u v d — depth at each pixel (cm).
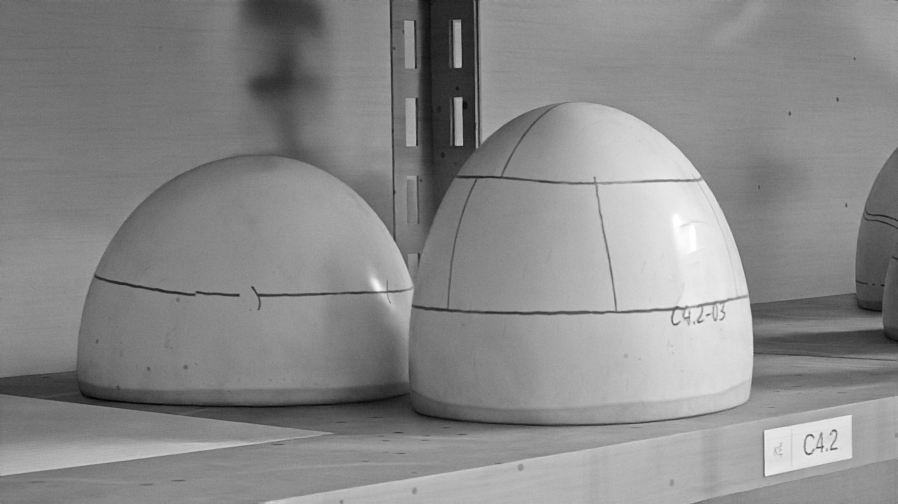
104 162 140.0
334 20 154.5
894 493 209.0
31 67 135.7
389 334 108.0
